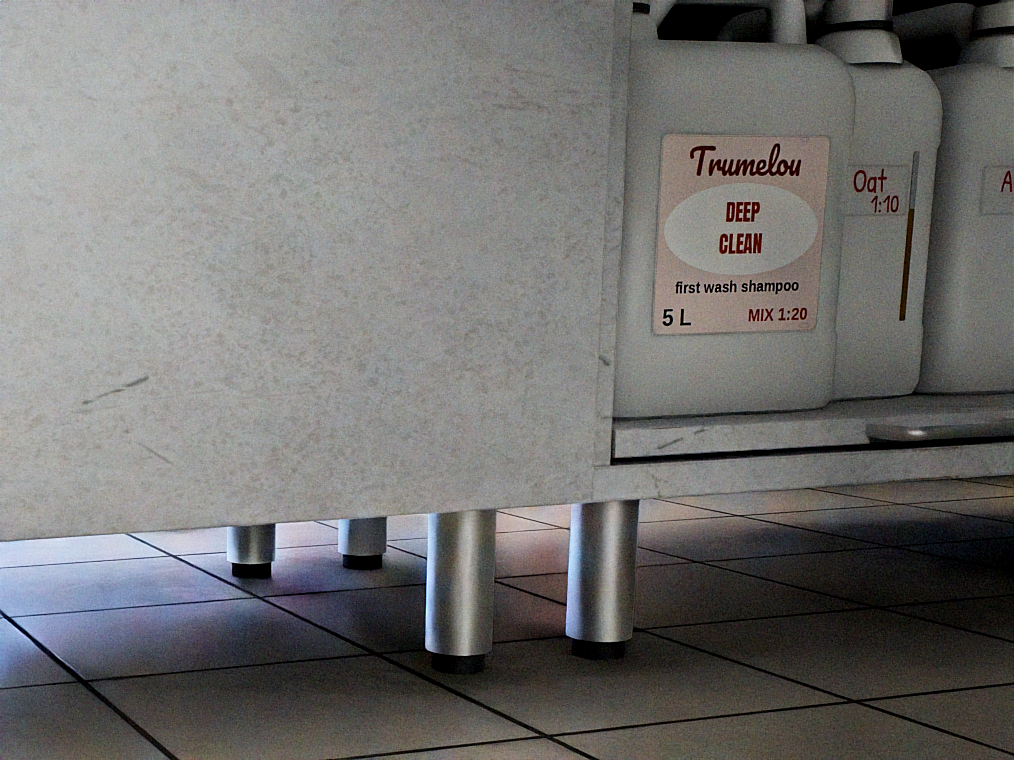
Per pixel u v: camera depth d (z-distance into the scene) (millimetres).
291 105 831
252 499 868
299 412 866
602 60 878
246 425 859
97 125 803
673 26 1385
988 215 1117
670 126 960
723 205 982
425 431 891
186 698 945
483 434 902
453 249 874
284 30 822
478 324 887
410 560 1386
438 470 898
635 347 984
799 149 990
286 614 1174
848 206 1082
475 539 969
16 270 806
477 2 850
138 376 835
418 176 859
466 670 990
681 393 999
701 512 1628
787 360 1017
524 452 912
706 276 988
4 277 805
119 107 805
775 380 1017
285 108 830
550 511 1654
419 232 866
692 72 960
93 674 1006
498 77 862
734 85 969
